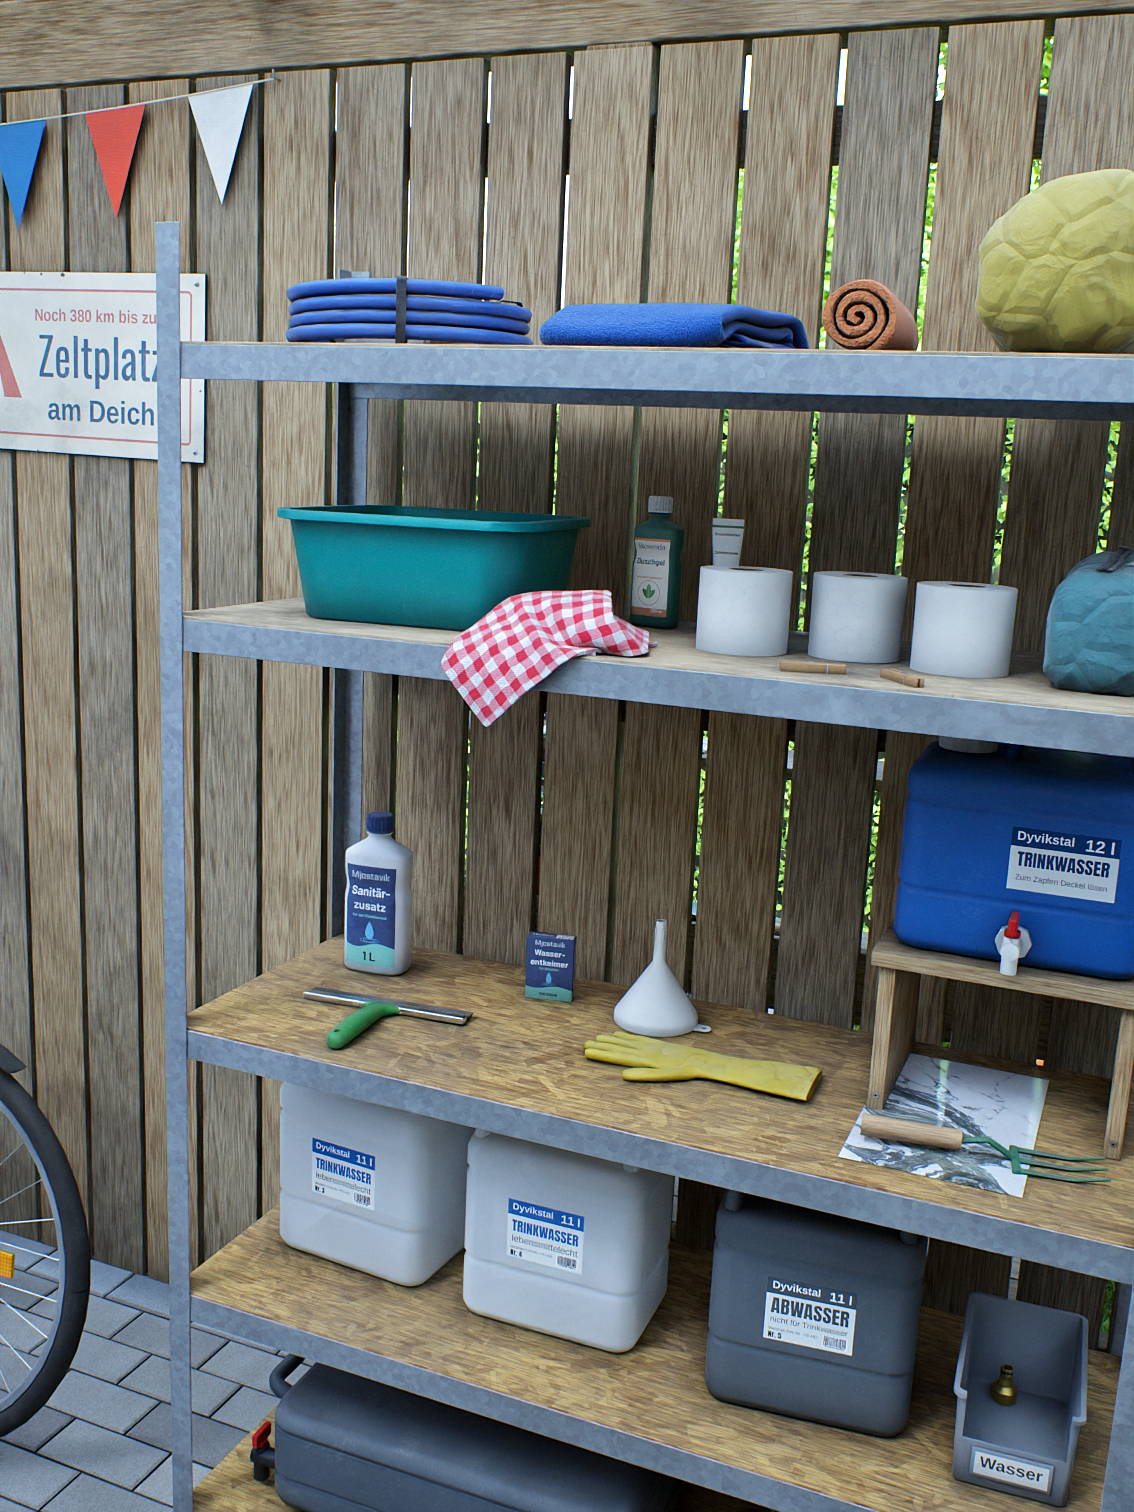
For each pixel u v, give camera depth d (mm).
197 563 2430
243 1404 2495
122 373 2400
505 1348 1932
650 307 1624
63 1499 2250
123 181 2326
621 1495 1924
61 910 2664
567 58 2027
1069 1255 1523
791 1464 1730
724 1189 2225
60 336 2437
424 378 1644
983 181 1837
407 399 2149
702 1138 1693
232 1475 2178
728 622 1689
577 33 2028
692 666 1585
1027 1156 1681
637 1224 1887
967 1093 1846
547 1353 1925
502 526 1734
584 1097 1788
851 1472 1721
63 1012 2705
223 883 2506
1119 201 1357
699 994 2186
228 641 1811
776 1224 1770
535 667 1628
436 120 2113
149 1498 2269
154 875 2561
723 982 2167
